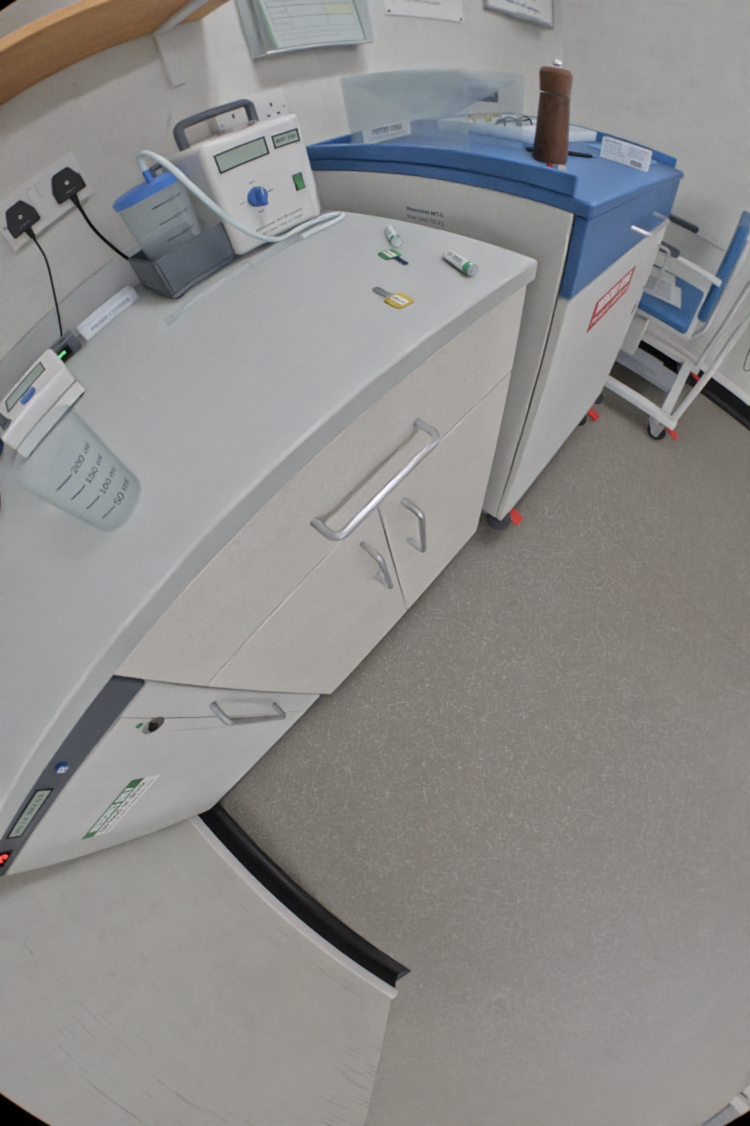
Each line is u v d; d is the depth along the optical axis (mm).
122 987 243
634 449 1251
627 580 1082
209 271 411
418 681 1054
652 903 677
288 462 284
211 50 199
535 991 612
